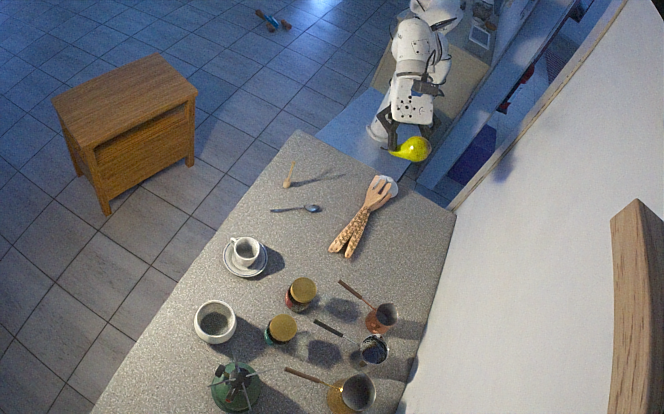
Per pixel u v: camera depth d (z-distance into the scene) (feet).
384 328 3.040
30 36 7.875
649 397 0.312
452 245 3.777
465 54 6.381
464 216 3.872
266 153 7.748
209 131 7.667
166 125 5.880
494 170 3.644
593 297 1.439
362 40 11.147
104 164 5.230
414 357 3.109
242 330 2.864
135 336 5.243
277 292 3.107
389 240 3.683
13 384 4.212
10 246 5.260
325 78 9.597
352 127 5.107
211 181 7.044
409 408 2.652
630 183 1.501
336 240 3.463
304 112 8.694
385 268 3.503
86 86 5.162
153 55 5.874
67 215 5.879
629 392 0.347
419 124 2.904
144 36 8.801
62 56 7.761
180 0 10.059
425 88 2.533
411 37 2.673
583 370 1.268
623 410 0.340
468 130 7.001
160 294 5.691
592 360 1.248
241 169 7.372
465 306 2.734
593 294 1.449
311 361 2.876
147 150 5.811
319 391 2.766
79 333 4.992
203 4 10.188
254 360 2.766
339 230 3.591
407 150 2.752
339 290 3.264
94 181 5.286
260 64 9.246
